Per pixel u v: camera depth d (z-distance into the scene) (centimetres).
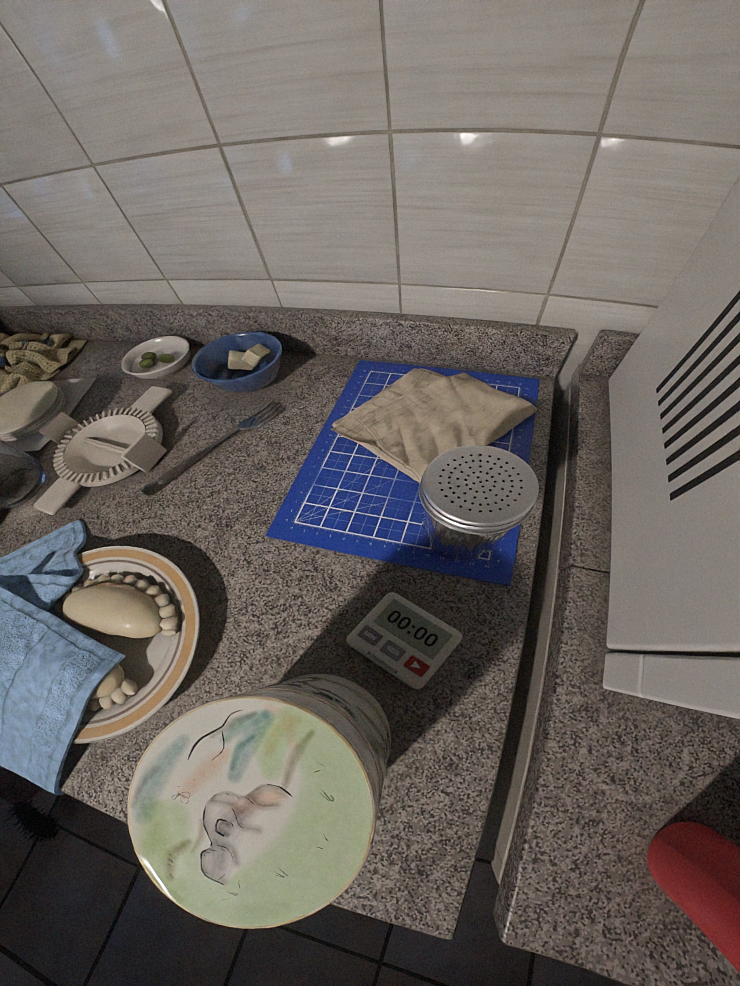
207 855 12.4
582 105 19.4
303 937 68.8
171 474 38.9
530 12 15.9
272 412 42.5
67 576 30.3
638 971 14.9
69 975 66.6
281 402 43.7
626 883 17.0
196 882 11.8
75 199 33.6
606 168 22.7
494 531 22.3
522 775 23.4
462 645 27.6
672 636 17.2
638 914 16.1
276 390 45.0
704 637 15.0
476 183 26.1
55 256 42.1
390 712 25.5
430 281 35.9
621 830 18.7
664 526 20.9
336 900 19.1
